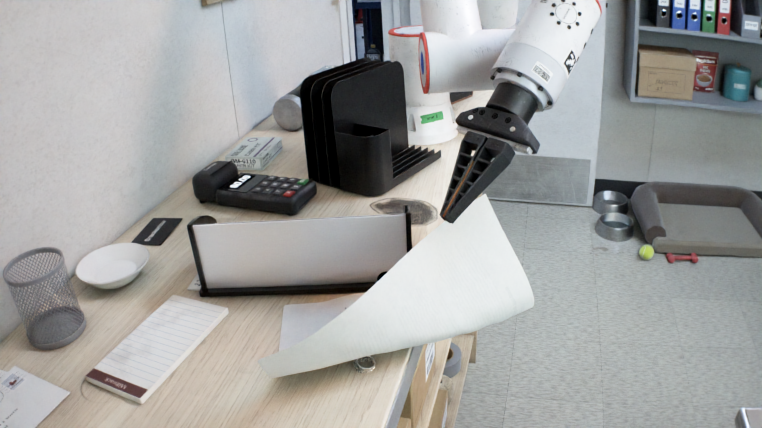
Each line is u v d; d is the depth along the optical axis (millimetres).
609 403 1675
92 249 824
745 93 2345
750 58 2392
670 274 2264
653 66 2353
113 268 778
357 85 961
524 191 2901
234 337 648
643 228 2462
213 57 1123
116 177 871
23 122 669
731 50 2408
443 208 614
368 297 549
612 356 1868
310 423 526
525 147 591
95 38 788
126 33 857
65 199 761
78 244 793
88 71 783
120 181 881
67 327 663
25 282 584
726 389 1638
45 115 708
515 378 1826
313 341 525
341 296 711
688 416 1568
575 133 2698
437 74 710
